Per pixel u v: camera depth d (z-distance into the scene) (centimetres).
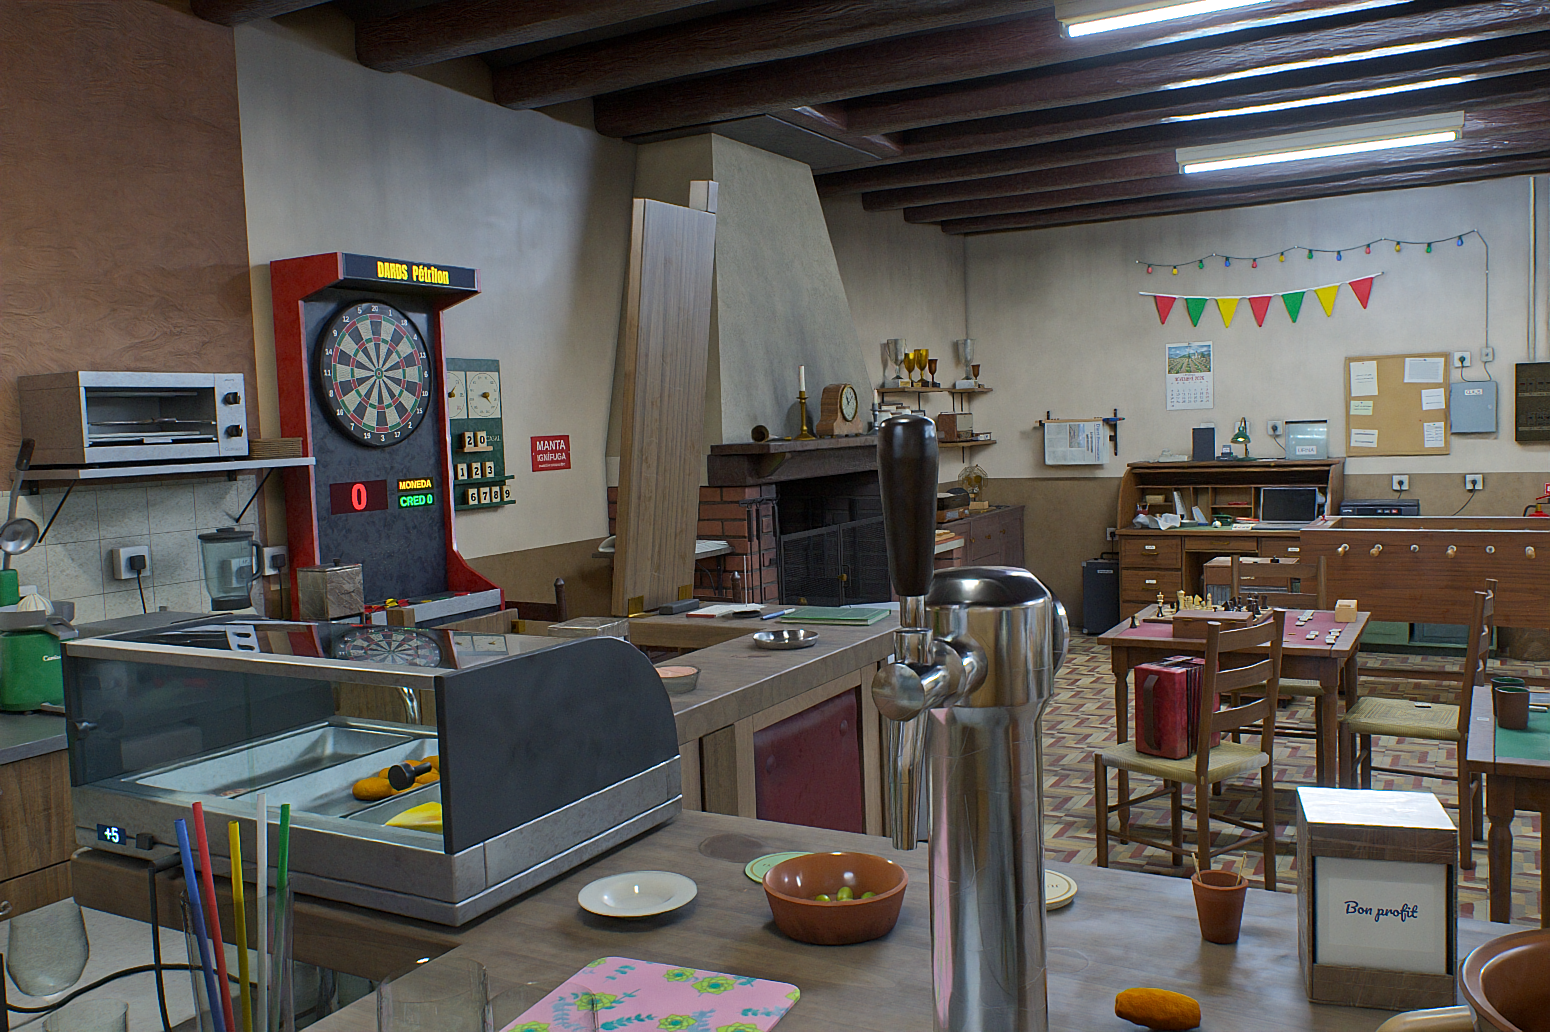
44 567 338.1
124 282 358.6
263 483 382.1
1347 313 800.1
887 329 804.5
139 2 362.3
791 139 571.7
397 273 403.3
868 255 780.1
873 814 287.7
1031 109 531.2
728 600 442.1
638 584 301.6
